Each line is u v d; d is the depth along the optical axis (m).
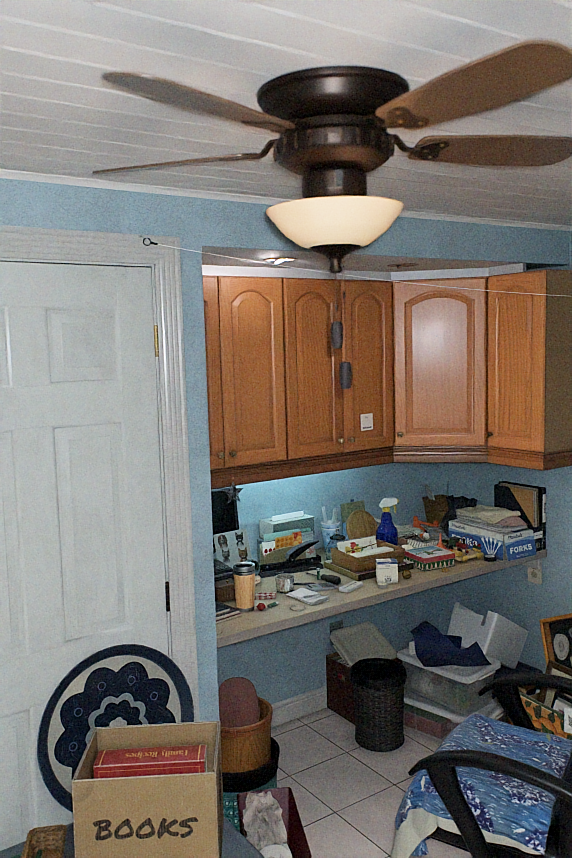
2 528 2.138
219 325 3.020
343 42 1.252
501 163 1.656
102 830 1.961
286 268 3.188
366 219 1.428
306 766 3.342
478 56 1.333
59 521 2.234
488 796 2.085
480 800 2.088
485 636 3.598
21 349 2.129
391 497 3.717
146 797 1.958
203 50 1.267
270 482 3.596
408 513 4.113
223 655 3.519
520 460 3.364
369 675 3.612
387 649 3.835
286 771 3.308
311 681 3.820
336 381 3.357
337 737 3.576
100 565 2.307
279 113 1.440
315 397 3.301
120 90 1.451
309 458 3.316
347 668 3.694
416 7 1.132
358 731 3.501
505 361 3.375
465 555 3.502
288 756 3.425
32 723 2.226
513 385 3.350
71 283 2.194
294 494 3.679
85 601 2.289
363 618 3.985
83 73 1.360
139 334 2.320
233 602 3.027
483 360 3.461
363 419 3.454
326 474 3.780
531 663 3.810
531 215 3.075
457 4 1.127
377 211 1.427
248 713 2.908
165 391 2.370
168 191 2.332
